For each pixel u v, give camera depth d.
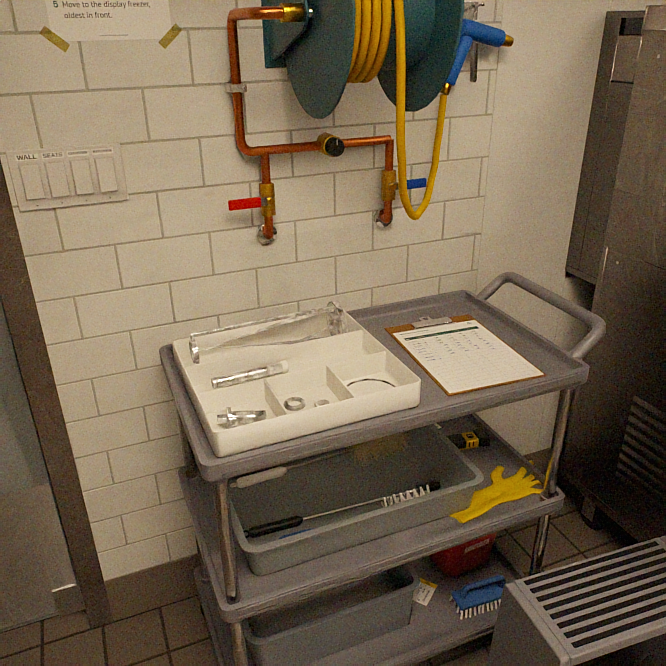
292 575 1.270
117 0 1.161
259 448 1.095
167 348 1.390
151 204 1.336
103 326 1.405
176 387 1.234
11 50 1.132
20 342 1.344
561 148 1.682
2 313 1.374
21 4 1.110
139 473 1.597
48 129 1.205
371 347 1.363
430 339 1.446
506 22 1.473
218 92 1.295
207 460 1.028
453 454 1.478
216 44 1.256
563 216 1.782
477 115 1.547
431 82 1.146
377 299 1.656
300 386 1.250
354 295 1.624
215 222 1.405
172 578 1.774
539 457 2.179
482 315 1.567
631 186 1.584
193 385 1.279
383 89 1.318
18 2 1.107
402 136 1.142
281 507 1.440
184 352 1.367
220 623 1.564
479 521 1.397
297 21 1.098
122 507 1.619
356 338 1.394
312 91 1.170
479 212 1.666
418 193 1.572
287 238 1.487
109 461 1.552
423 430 1.597
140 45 1.206
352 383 1.275
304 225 1.490
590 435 1.891
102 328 1.406
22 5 1.111
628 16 1.505
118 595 1.725
